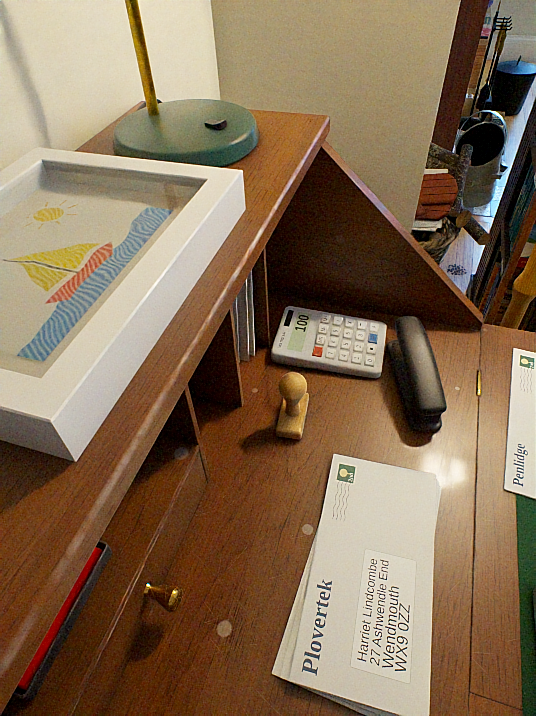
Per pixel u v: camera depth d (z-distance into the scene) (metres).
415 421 0.555
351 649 0.403
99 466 0.244
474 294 1.698
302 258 0.677
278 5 0.744
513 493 0.502
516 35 3.711
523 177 1.340
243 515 0.497
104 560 0.387
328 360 0.620
